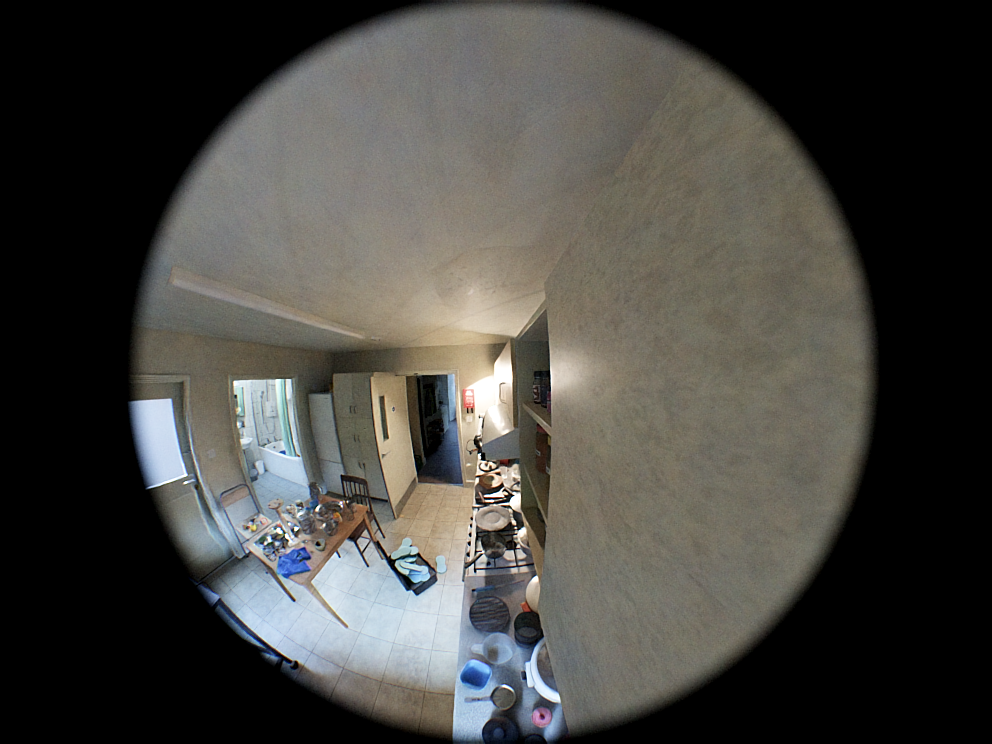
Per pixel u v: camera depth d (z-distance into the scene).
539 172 0.265
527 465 0.572
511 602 0.434
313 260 0.397
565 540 0.147
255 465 1.385
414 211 0.351
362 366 2.558
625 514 0.074
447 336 2.055
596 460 0.114
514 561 0.694
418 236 0.454
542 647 0.180
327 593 0.469
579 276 0.130
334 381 1.950
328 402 1.886
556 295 0.184
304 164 0.109
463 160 0.230
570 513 0.146
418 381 3.479
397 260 0.556
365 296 0.787
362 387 1.994
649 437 0.068
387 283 0.709
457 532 1.649
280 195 0.133
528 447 0.600
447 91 0.086
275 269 0.337
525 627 0.307
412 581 0.838
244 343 0.858
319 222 0.268
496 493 1.357
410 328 1.558
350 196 0.239
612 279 0.091
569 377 0.165
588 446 0.127
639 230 0.061
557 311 0.186
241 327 0.591
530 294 0.987
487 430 0.748
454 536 1.579
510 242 0.533
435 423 4.526
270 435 1.967
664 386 0.062
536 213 0.398
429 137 0.165
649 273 0.063
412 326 1.499
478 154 0.219
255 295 0.393
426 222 0.401
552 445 0.213
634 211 0.060
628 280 0.078
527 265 0.683
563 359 0.178
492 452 0.614
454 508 2.101
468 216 0.402
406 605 0.655
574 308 0.146
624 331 0.087
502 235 0.495
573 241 0.130
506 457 0.618
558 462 0.190
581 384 0.142
